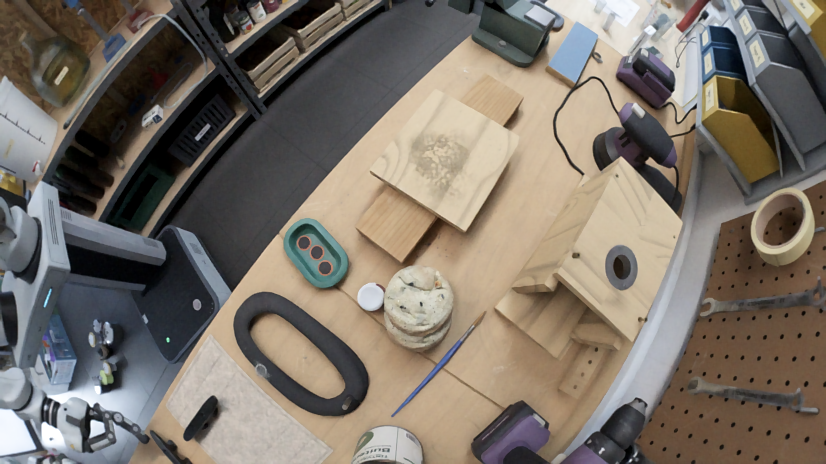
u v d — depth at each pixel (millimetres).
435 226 474
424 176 440
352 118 1557
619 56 599
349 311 438
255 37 1159
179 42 1145
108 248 728
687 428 167
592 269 305
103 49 665
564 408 389
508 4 496
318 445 374
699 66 314
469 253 462
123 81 971
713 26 303
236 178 1468
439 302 350
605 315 289
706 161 427
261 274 452
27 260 273
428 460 371
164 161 1377
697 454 129
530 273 394
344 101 1590
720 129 255
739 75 228
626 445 187
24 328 259
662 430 199
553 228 448
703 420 154
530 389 402
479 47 581
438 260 460
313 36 1503
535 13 490
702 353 219
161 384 1141
